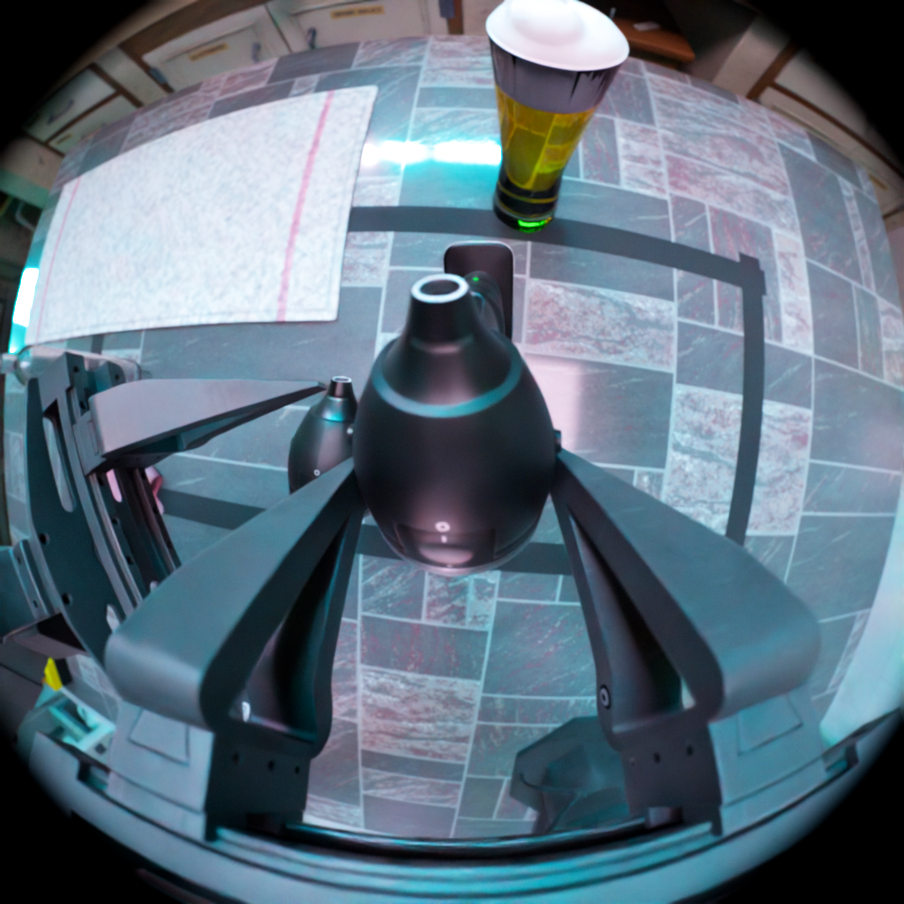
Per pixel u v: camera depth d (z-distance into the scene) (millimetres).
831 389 313
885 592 601
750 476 328
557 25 108
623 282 330
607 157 323
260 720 67
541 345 340
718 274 321
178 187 356
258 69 344
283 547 63
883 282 291
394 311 348
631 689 64
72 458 96
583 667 352
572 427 341
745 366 323
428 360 62
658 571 50
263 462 365
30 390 90
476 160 334
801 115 397
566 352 338
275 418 362
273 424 362
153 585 388
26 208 891
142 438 93
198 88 352
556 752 350
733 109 299
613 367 336
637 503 68
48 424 395
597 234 329
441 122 334
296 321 356
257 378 361
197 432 123
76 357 101
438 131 335
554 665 354
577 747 347
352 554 94
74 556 92
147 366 373
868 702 508
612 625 71
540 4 104
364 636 367
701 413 331
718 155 309
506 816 370
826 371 313
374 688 370
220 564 57
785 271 312
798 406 319
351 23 441
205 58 452
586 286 334
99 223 369
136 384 93
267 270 351
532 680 356
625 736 56
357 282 349
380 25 453
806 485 322
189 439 124
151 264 363
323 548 76
